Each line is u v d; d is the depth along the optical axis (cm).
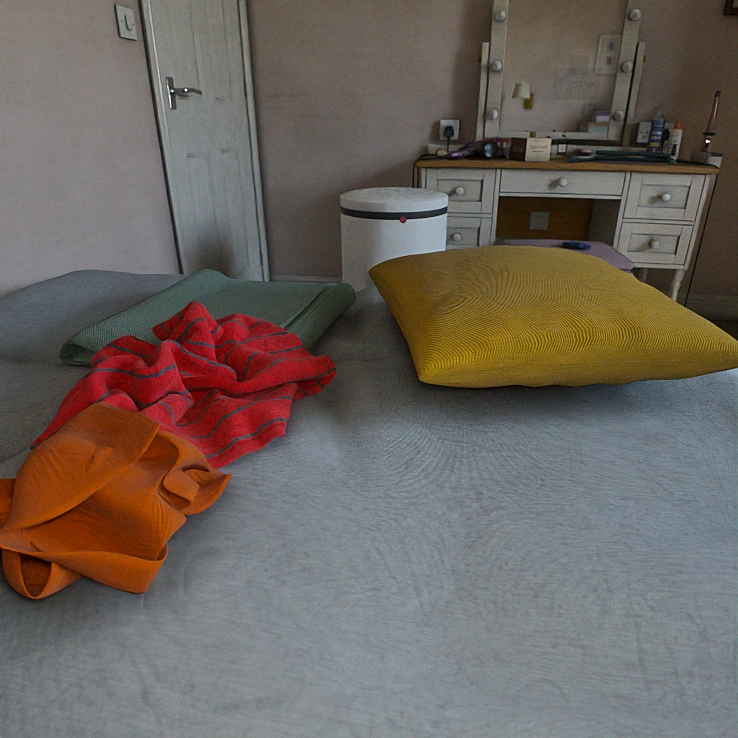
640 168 185.9
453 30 216.0
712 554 38.6
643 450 52.4
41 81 118.1
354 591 36.7
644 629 32.7
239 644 32.3
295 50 229.9
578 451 52.7
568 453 52.5
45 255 124.6
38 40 115.7
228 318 69.6
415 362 53.9
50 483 34.3
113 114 145.3
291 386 59.1
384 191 157.7
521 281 61.6
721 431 55.9
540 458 52.0
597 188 193.3
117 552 36.0
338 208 259.1
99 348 68.0
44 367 69.0
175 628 33.4
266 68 235.3
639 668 31.5
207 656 31.5
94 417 41.5
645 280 243.0
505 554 39.9
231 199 230.0
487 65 219.8
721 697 29.6
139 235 163.0
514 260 67.4
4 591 36.7
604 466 50.4
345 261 162.3
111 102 143.9
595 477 49.2
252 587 36.6
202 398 58.6
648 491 47.3
